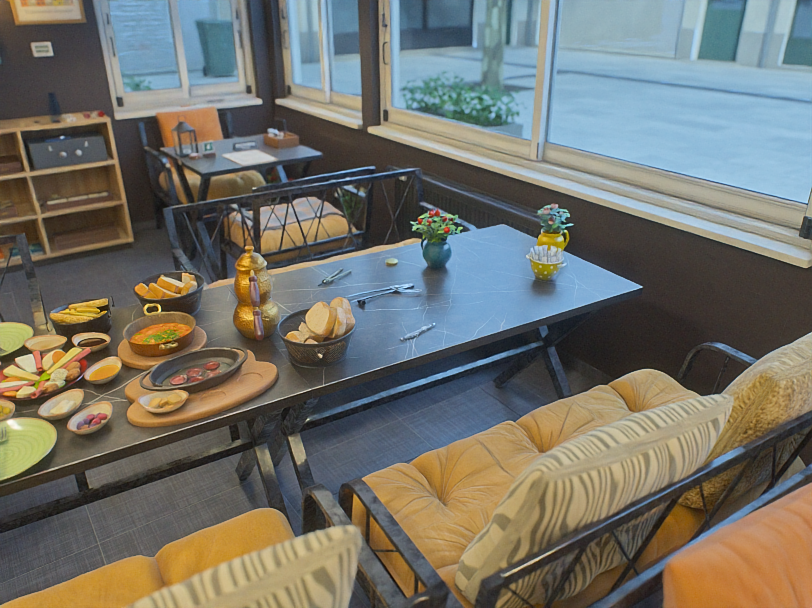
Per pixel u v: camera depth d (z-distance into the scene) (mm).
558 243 2387
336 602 976
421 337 1911
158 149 4767
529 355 2723
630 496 1185
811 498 1139
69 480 2469
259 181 4592
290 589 911
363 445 2638
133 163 4762
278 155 3963
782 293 2211
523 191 3120
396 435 2694
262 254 3352
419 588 1470
